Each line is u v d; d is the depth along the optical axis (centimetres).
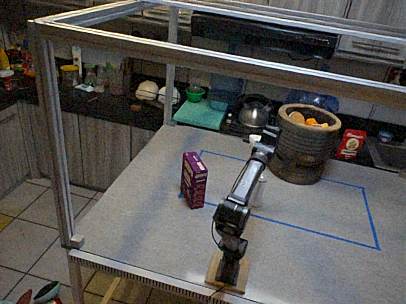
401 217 164.7
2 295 197.0
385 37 121.7
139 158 182.0
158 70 283.1
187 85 277.0
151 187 161.5
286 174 177.1
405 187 189.0
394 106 72.9
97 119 247.3
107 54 286.8
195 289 116.1
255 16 128.9
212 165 184.7
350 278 128.0
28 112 259.1
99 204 146.8
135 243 130.2
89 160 268.6
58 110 99.3
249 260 127.8
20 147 267.6
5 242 230.1
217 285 117.2
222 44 260.2
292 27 220.3
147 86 264.6
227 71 78.1
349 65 246.3
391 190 184.6
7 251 224.0
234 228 91.5
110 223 137.8
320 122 184.0
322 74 75.7
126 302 202.7
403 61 207.3
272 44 208.9
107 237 131.1
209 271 121.1
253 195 155.3
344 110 263.2
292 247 138.4
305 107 185.8
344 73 249.8
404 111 253.1
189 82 281.9
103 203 147.6
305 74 74.2
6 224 244.0
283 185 176.3
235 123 250.0
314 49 204.0
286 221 152.0
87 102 252.4
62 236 123.2
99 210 143.6
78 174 278.9
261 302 114.4
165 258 125.7
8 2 284.8
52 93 94.8
